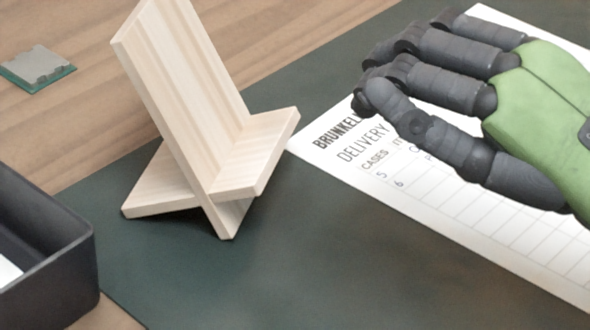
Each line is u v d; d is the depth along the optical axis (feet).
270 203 2.826
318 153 2.946
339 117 3.043
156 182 2.821
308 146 2.967
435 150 2.203
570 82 2.208
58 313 2.535
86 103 3.134
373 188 2.848
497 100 2.170
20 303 2.450
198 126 2.715
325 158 2.932
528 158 2.169
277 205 2.821
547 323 2.522
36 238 2.704
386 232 2.742
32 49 3.280
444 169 2.886
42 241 2.690
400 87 2.253
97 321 2.586
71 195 2.870
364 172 2.890
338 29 3.333
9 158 2.986
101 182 2.900
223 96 2.812
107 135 3.038
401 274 2.644
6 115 3.109
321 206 2.813
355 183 2.863
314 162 2.923
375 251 2.699
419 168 2.892
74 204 2.847
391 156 2.928
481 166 2.195
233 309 2.588
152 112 2.630
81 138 3.033
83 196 2.866
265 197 2.842
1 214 2.773
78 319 2.591
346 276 2.647
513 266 2.644
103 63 3.257
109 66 3.246
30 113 3.112
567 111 2.178
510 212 2.769
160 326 2.560
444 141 2.197
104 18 3.410
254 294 2.618
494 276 2.628
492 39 2.280
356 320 2.552
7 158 2.986
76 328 2.573
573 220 2.741
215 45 3.299
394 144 2.960
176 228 2.777
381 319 2.551
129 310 2.597
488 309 2.558
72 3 3.470
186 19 2.761
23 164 2.968
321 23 3.356
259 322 2.559
